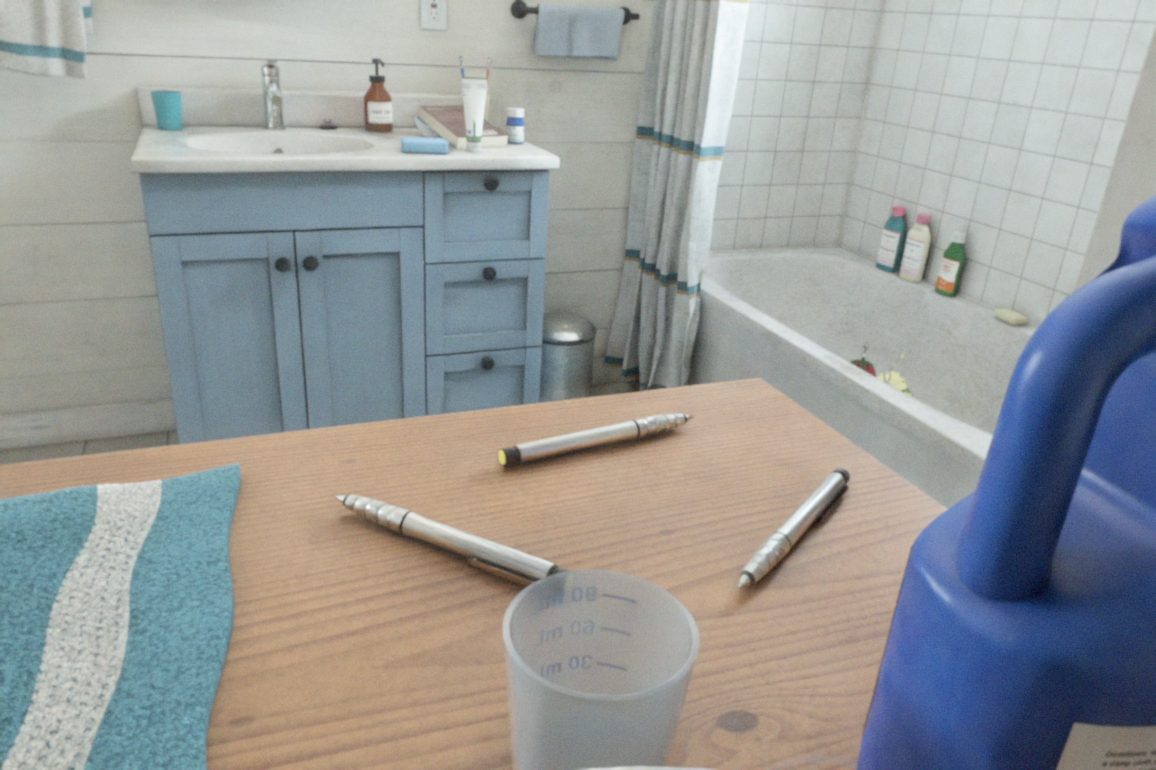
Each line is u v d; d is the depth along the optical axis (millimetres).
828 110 2801
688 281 2367
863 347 2815
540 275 2150
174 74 2083
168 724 310
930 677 259
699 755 319
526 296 2166
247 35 2108
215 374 1953
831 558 442
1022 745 238
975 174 2459
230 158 1764
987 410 2390
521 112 2124
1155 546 240
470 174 1982
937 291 2559
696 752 321
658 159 2501
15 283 2132
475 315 2135
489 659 360
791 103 2740
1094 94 2105
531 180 2043
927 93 2593
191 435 1979
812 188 2899
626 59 2490
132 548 405
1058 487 226
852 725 338
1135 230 239
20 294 2146
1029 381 222
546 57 2401
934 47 2550
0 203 2053
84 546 406
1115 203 1251
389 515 436
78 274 2177
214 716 323
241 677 342
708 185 2305
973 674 243
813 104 2771
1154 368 243
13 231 2087
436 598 394
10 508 428
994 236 2419
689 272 2363
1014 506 231
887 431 1833
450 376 2176
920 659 263
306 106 2199
